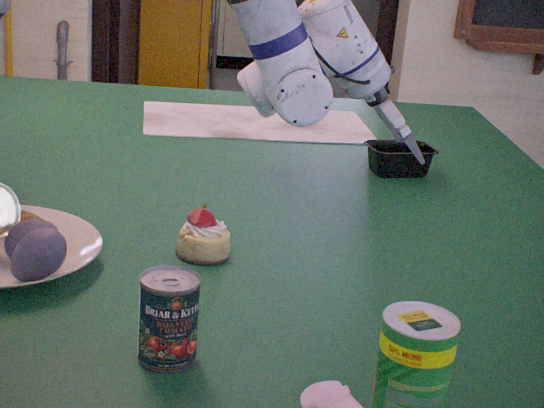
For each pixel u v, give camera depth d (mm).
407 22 2801
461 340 1106
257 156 1761
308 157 1783
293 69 1434
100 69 2902
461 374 1027
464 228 1477
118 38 2966
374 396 776
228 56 6506
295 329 1097
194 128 1904
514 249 1407
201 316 1109
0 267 1168
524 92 2915
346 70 1603
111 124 1890
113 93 2146
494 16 2802
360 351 1059
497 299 1227
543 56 2809
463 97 2902
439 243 1405
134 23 3599
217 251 1250
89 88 2174
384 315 756
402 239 1408
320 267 1279
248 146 1820
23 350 997
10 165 1587
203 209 1268
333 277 1251
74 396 920
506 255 1381
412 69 2853
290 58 1428
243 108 2102
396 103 2294
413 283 1254
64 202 1438
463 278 1285
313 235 1393
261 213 1465
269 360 1021
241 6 1403
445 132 2058
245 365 1007
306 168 1714
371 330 1111
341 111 2153
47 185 1506
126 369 978
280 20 1406
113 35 2962
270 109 1611
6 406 894
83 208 1420
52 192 1476
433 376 741
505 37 2815
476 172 1781
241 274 1235
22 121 1856
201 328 1080
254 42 1430
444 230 1461
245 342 1056
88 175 1571
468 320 1159
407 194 1617
